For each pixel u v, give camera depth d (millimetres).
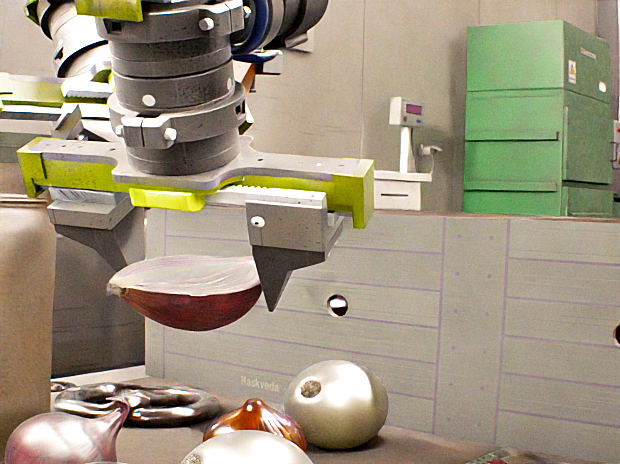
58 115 518
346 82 4079
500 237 730
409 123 4223
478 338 744
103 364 3063
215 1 385
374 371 809
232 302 453
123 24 375
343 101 4070
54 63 559
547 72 4430
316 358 848
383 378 803
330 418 682
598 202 4768
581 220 905
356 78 4139
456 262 755
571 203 4452
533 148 4497
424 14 4582
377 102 4285
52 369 2887
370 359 811
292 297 864
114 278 461
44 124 2807
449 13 4786
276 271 454
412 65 4514
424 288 775
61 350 2915
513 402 725
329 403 683
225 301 450
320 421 684
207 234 930
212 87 402
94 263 3012
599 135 4762
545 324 707
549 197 4453
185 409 781
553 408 703
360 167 422
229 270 487
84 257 2976
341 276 828
